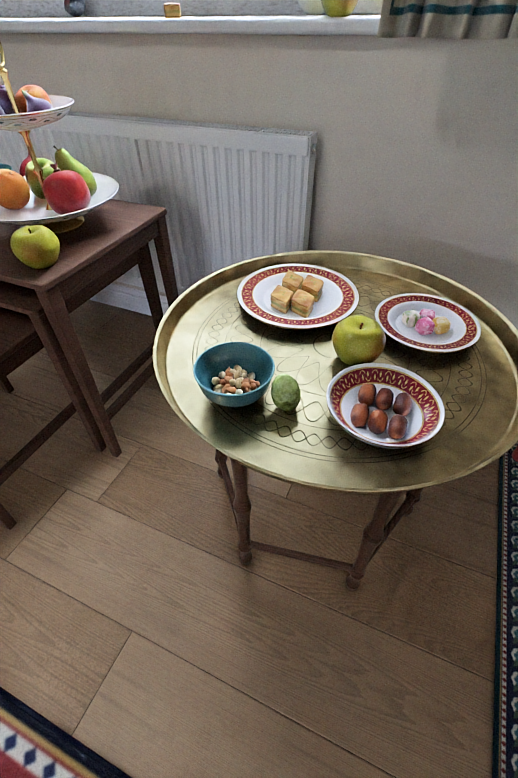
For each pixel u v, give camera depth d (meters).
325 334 0.676
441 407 0.506
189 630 0.763
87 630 0.765
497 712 0.664
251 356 0.582
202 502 0.959
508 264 0.931
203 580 0.829
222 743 0.646
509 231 0.888
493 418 0.535
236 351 0.584
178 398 0.570
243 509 0.678
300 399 0.536
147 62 0.968
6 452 1.075
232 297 0.765
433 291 0.770
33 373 1.306
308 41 0.816
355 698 0.685
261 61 0.871
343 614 0.780
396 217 0.965
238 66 0.895
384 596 0.802
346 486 0.463
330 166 0.951
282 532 0.902
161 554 0.869
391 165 0.898
